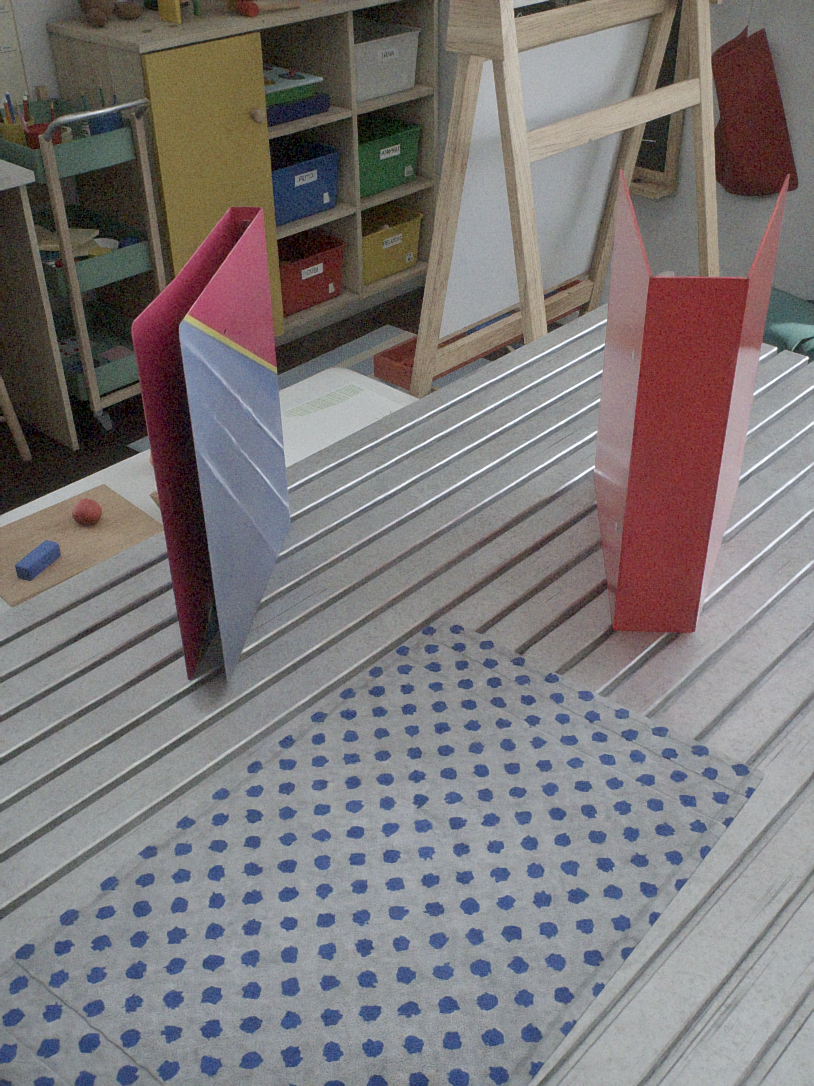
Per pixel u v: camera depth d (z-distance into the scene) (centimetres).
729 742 88.7
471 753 88.0
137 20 299.8
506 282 227.6
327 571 108.1
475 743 88.8
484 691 93.7
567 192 226.0
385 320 367.1
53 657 98.5
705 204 223.0
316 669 96.6
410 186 363.8
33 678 96.3
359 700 93.1
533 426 130.5
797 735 89.2
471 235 210.3
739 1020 69.4
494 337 231.6
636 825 81.8
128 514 177.8
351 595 105.0
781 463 122.9
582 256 243.8
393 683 94.7
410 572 107.8
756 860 79.3
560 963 72.6
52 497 183.8
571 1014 69.7
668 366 85.9
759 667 95.9
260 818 83.0
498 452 125.8
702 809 82.9
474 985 71.5
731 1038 68.5
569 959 72.9
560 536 112.3
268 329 101.5
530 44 189.5
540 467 123.3
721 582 105.7
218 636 100.5
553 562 108.7
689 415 88.1
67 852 81.0
